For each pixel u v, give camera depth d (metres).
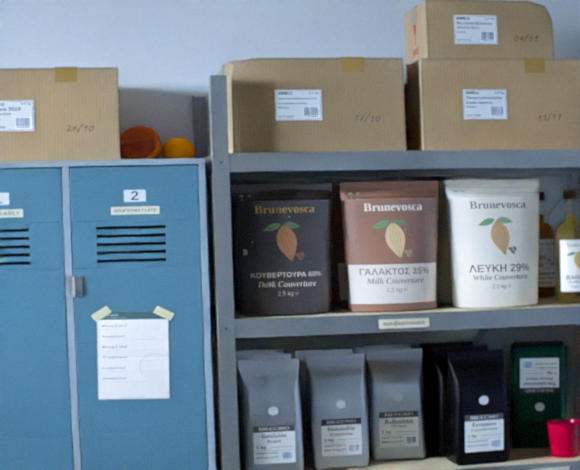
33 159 2.724
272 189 2.792
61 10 3.076
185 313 2.677
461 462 2.794
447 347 2.949
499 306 2.825
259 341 3.159
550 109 2.838
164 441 2.673
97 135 2.751
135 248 2.661
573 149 2.798
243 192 2.779
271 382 2.753
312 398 2.803
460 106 2.809
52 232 2.633
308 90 2.754
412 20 2.963
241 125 2.734
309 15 3.169
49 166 2.631
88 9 3.086
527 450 2.958
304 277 2.761
